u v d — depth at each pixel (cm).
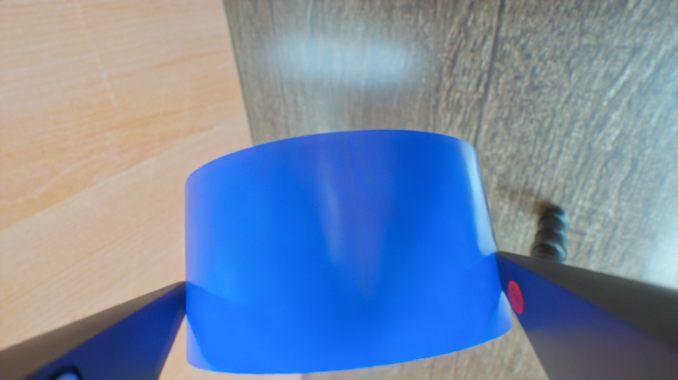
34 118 18.8
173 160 26.4
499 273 9.1
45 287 21.3
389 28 20.7
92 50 20.3
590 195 19.2
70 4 18.9
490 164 21.4
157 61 23.5
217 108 28.6
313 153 7.8
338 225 7.4
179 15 24.0
